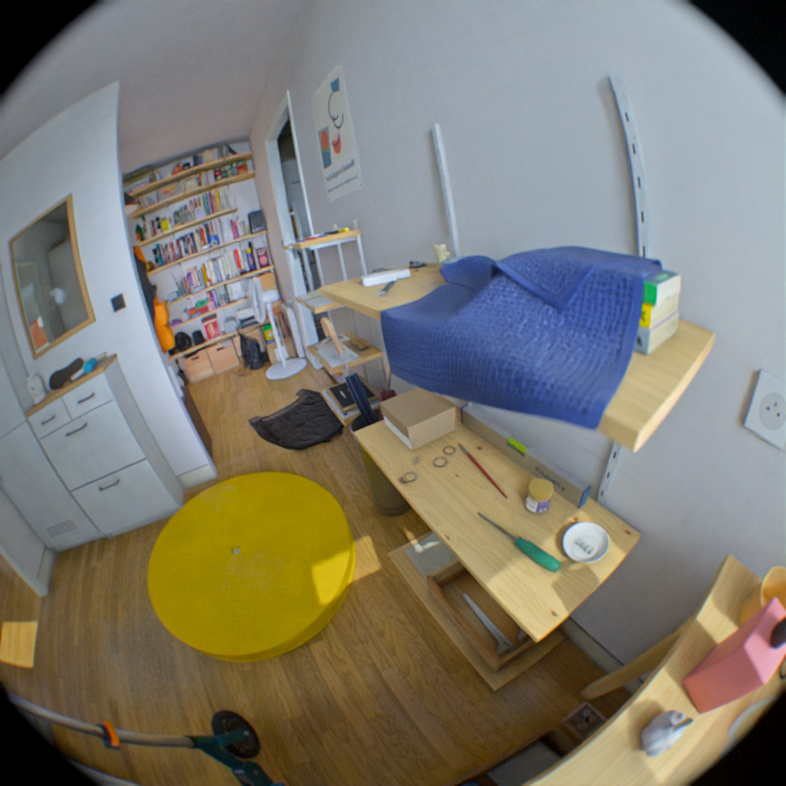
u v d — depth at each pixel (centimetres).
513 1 19.8
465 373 31.5
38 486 98.1
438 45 40.1
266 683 73.7
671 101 15.7
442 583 101.6
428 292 52.3
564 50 22.7
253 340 313.8
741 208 16.1
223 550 120.0
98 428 112.7
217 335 323.0
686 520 36.8
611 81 21.1
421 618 95.5
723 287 23.8
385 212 92.3
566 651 70.9
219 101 148.9
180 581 103.8
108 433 116.4
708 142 15.1
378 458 81.4
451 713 61.7
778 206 10.2
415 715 62.8
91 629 74.6
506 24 25.5
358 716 63.7
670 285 23.3
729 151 13.0
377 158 82.6
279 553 118.1
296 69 99.8
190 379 318.2
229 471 182.0
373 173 88.3
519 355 26.9
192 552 118.5
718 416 29.4
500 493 64.8
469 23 30.4
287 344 315.4
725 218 19.2
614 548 45.8
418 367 39.7
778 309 16.3
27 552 82.1
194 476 170.7
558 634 76.4
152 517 144.8
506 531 54.8
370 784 39.2
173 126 154.7
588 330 26.2
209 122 179.8
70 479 108.6
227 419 238.3
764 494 21.4
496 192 53.4
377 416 134.9
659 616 42.1
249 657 79.2
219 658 80.0
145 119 119.1
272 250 310.6
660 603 42.2
